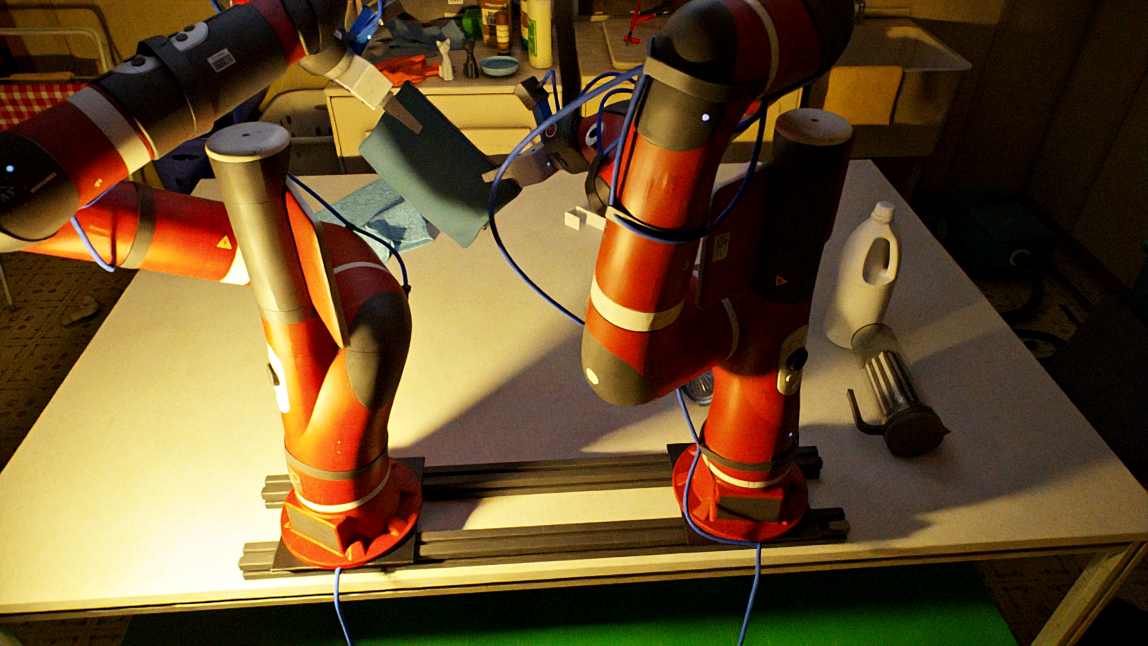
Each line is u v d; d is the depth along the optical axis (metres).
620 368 0.886
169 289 1.684
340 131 2.267
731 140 0.883
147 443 1.324
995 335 1.575
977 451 1.322
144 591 1.099
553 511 1.215
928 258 1.801
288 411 0.968
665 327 0.851
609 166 1.029
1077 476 1.279
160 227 0.933
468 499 1.233
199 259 0.970
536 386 1.445
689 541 1.117
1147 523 1.204
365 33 1.104
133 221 0.917
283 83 3.016
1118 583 1.300
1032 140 3.376
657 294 0.799
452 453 1.311
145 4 2.805
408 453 1.310
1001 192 3.149
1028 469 1.290
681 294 0.822
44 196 0.717
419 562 1.121
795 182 0.828
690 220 0.734
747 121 0.788
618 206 0.757
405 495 1.163
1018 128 3.335
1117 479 1.274
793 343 0.961
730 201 0.821
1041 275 3.087
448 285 1.703
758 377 1.000
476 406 1.401
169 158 2.697
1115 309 2.372
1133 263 2.886
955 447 1.329
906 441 1.286
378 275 0.996
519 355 1.515
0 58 4.329
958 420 1.381
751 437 1.047
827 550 1.161
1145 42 2.795
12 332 2.759
